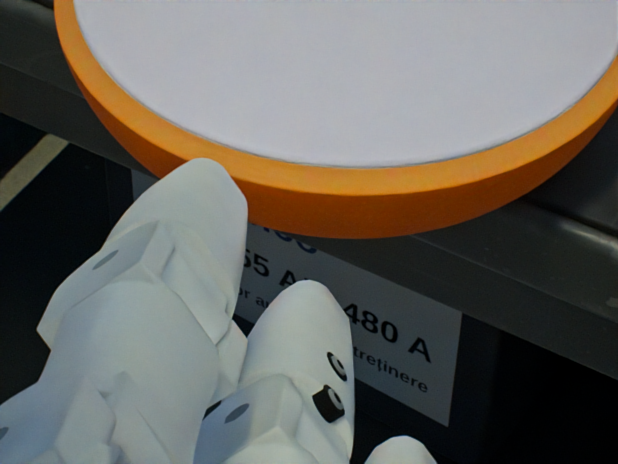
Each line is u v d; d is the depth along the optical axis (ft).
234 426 0.526
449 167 1.275
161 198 0.556
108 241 0.537
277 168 1.272
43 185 3.392
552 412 3.016
